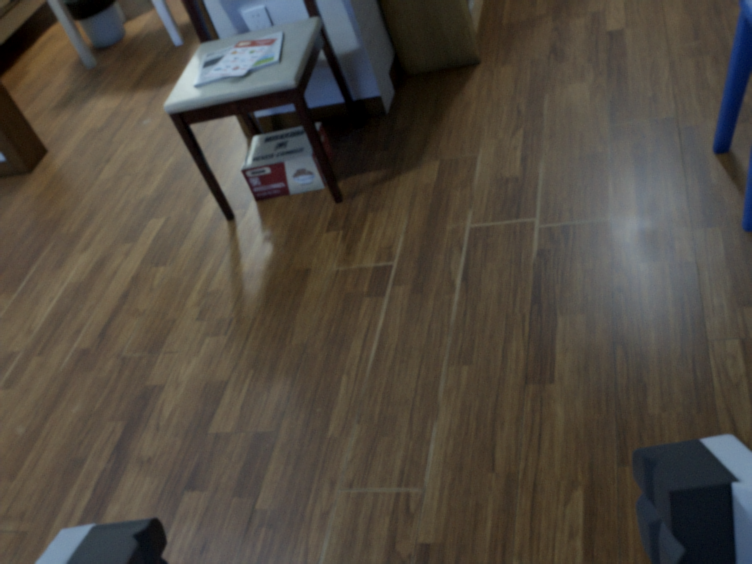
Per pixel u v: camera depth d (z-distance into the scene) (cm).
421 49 294.8
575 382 177.1
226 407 203.3
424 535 160.6
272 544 169.6
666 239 200.8
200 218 272.7
